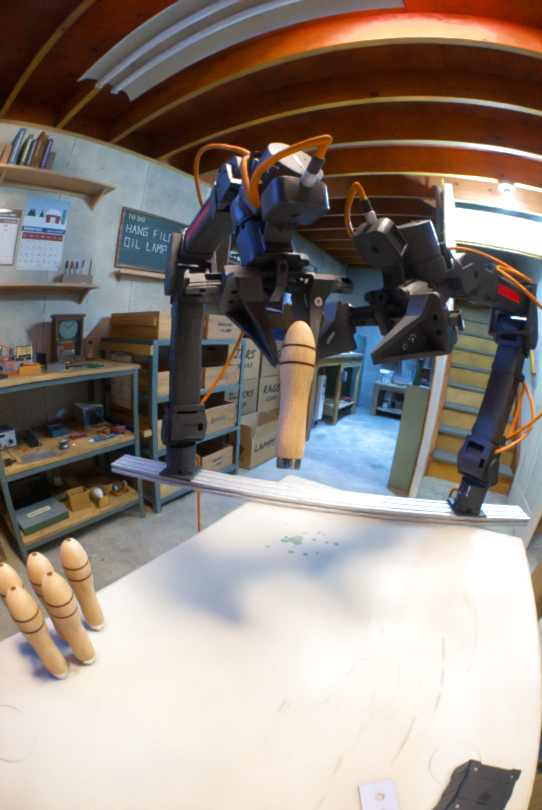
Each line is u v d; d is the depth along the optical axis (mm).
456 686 220
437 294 242
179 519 1757
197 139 1442
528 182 1173
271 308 2936
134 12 379
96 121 1213
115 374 1397
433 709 199
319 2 334
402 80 804
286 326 3178
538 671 202
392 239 278
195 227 434
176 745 163
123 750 143
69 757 115
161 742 162
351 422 4212
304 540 497
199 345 560
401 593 378
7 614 812
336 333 343
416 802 100
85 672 212
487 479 502
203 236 431
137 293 1933
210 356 2449
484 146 1011
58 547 1305
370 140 1318
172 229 1998
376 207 2458
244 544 474
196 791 120
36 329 1397
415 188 1910
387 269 315
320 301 284
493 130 929
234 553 450
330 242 3930
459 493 556
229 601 355
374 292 326
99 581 1168
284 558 449
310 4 349
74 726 149
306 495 606
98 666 225
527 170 1142
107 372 1356
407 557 457
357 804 110
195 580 384
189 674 244
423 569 426
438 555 458
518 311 443
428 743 161
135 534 1553
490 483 504
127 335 1700
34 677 180
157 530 1622
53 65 548
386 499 605
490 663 238
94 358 1709
